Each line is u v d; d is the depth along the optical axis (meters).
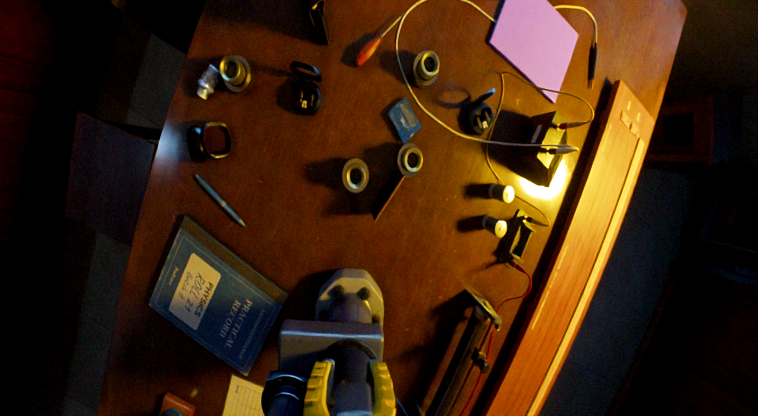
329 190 0.510
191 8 0.720
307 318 0.531
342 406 0.123
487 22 0.518
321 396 0.175
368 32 0.488
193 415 0.519
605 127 0.553
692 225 1.851
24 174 0.922
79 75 1.024
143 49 1.176
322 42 0.479
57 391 1.275
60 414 1.291
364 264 0.536
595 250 0.584
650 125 0.573
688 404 1.443
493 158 0.552
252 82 0.453
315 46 0.478
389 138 0.516
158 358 0.495
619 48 0.572
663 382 1.622
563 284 0.579
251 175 0.486
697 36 1.143
